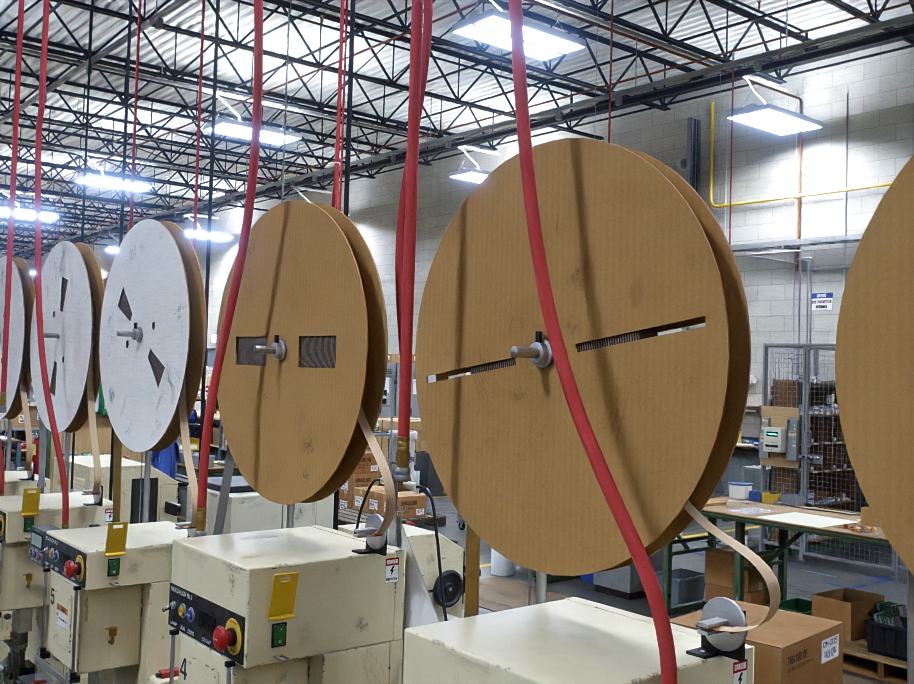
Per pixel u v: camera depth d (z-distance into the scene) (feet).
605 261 4.140
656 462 3.879
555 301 4.362
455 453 4.862
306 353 6.066
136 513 16.740
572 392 3.821
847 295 3.282
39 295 9.445
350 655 5.607
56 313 9.964
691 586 25.506
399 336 6.094
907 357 3.114
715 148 43.761
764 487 33.330
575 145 4.309
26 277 11.346
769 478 33.890
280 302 6.323
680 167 44.433
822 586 28.149
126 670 7.746
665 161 45.942
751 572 23.509
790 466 32.489
